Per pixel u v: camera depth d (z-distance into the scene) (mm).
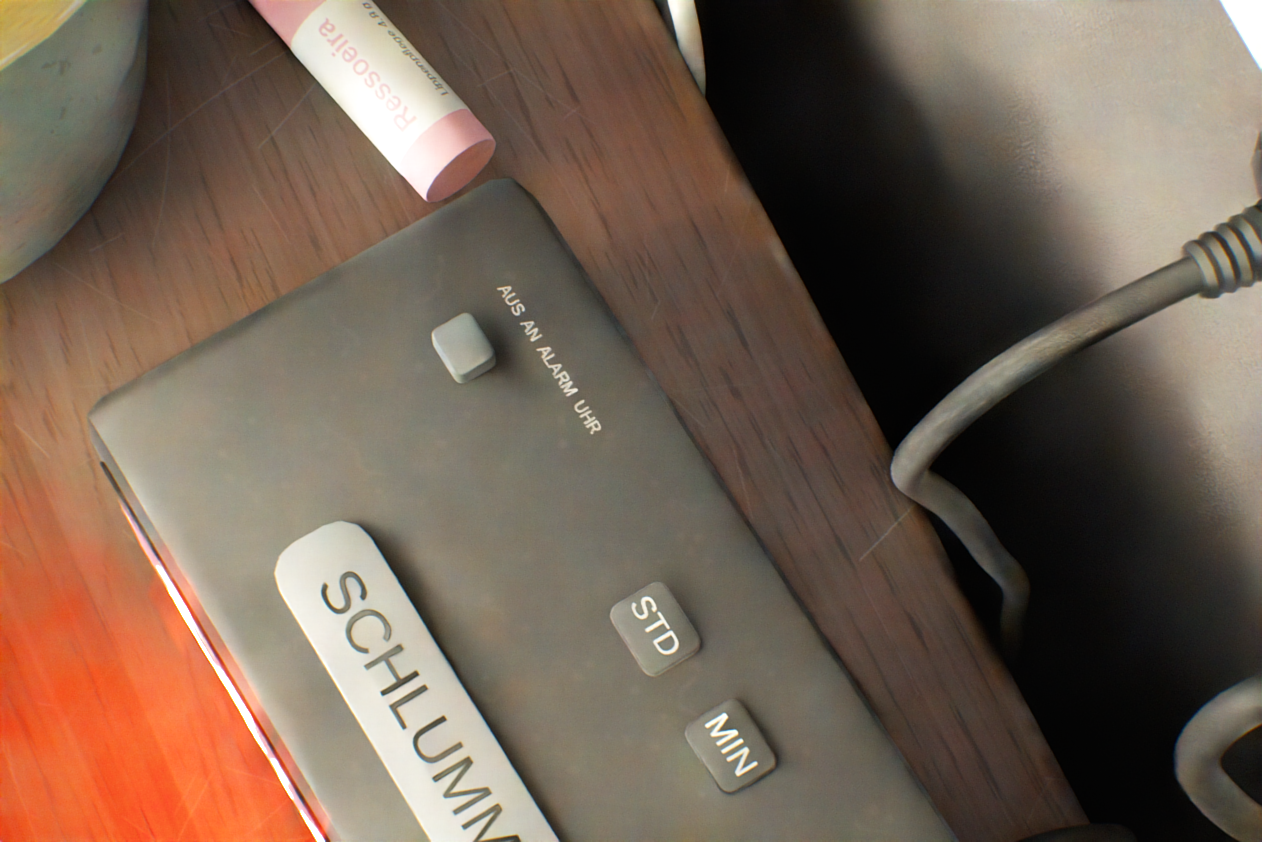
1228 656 620
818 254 801
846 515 611
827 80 719
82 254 626
